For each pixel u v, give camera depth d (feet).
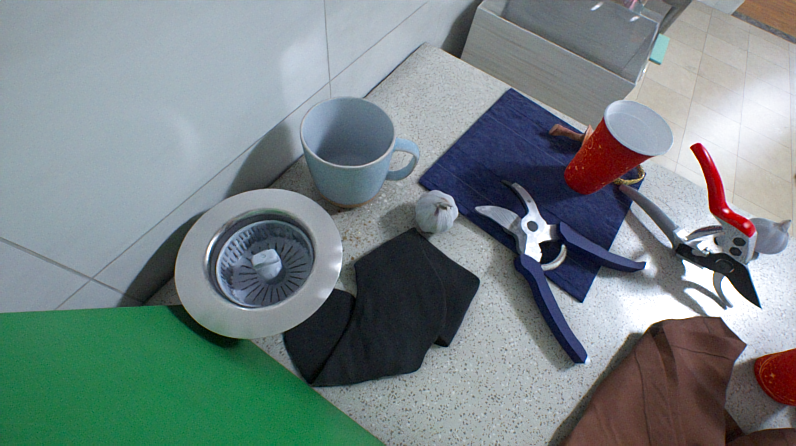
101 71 0.629
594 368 1.147
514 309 1.210
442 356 1.102
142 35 0.656
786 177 5.823
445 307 1.141
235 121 0.997
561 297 1.256
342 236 1.257
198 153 0.941
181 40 0.727
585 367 1.145
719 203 1.194
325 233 1.019
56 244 0.733
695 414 1.038
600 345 1.188
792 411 1.165
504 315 1.195
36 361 0.500
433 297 1.147
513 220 1.317
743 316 1.319
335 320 1.103
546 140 1.620
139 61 0.677
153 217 0.927
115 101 0.679
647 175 1.615
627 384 1.087
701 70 7.074
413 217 1.335
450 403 1.039
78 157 0.676
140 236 0.923
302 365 1.025
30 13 0.506
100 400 0.508
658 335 1.158
